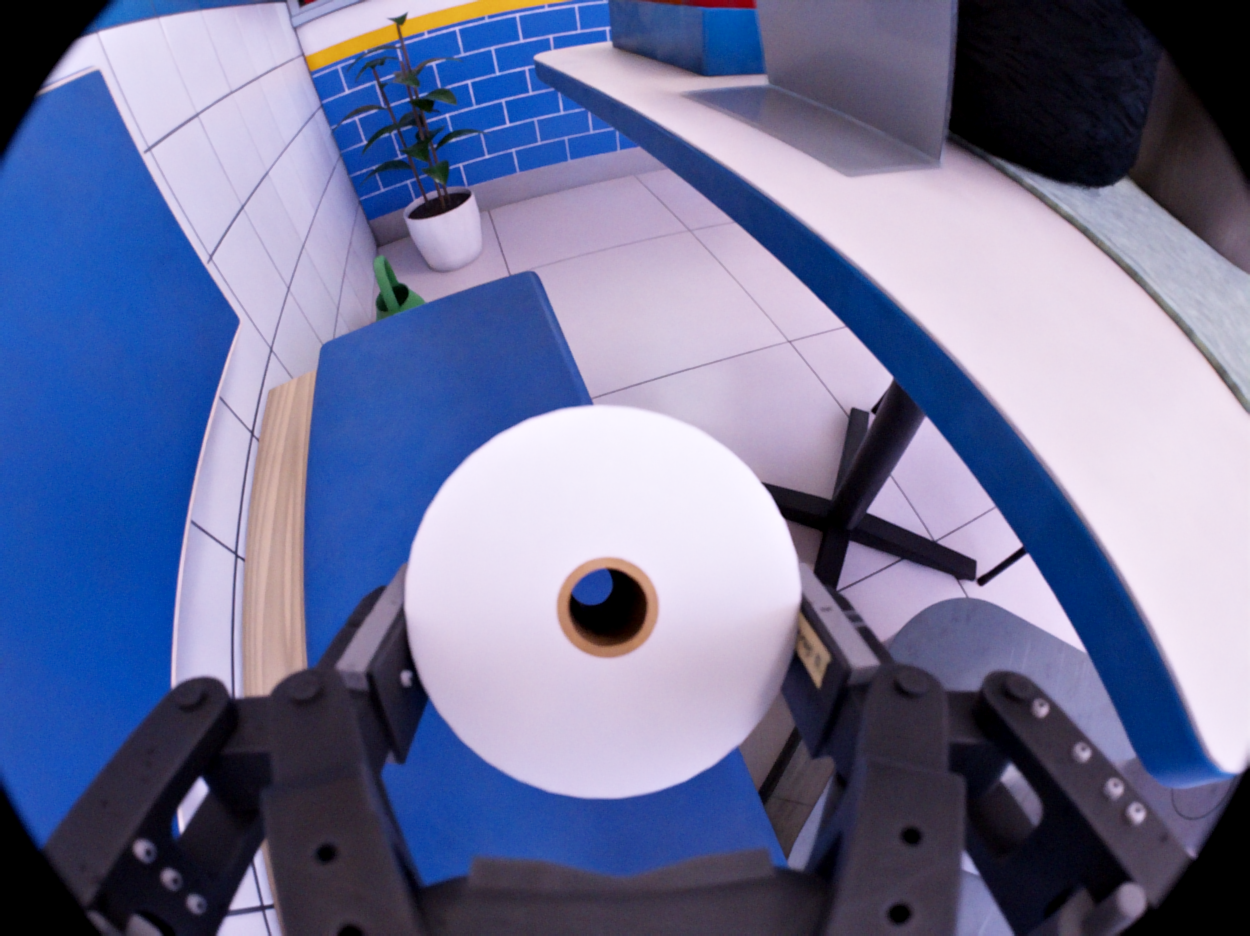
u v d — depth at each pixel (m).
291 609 0.455
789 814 0.462
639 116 0.244
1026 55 0.135
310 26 0.930
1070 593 0.093
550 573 0.084
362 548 0.431
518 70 1.315
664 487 0.088
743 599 0.086
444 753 0.326
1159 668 0.065
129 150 0.285
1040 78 0.137
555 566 0.084
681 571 0.086
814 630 0.080
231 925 0.221
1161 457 0.090
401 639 0.077
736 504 0.089
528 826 0.294
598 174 1.745
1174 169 0.166
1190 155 0.145
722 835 0.282
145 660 0.249
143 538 0.289
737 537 0.088
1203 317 0.121
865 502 0.739
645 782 0.079
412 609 0.080
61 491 0.206
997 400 0.106
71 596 0.195
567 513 0.086
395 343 0.594
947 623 0.485
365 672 0.064
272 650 0.429
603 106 0.286
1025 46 0.131
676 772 0.079
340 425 0.523
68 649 0.178
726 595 0.086
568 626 0.082
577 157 1.656
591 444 0.088
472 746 0.077
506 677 0.080
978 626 0.476
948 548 0.799
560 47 1.287
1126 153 0.142
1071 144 0.152
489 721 0.078
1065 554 0.093
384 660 0.069
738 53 0.279
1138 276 0.137
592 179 1.755
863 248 0.146
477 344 0.574
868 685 0.069
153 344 0.343
